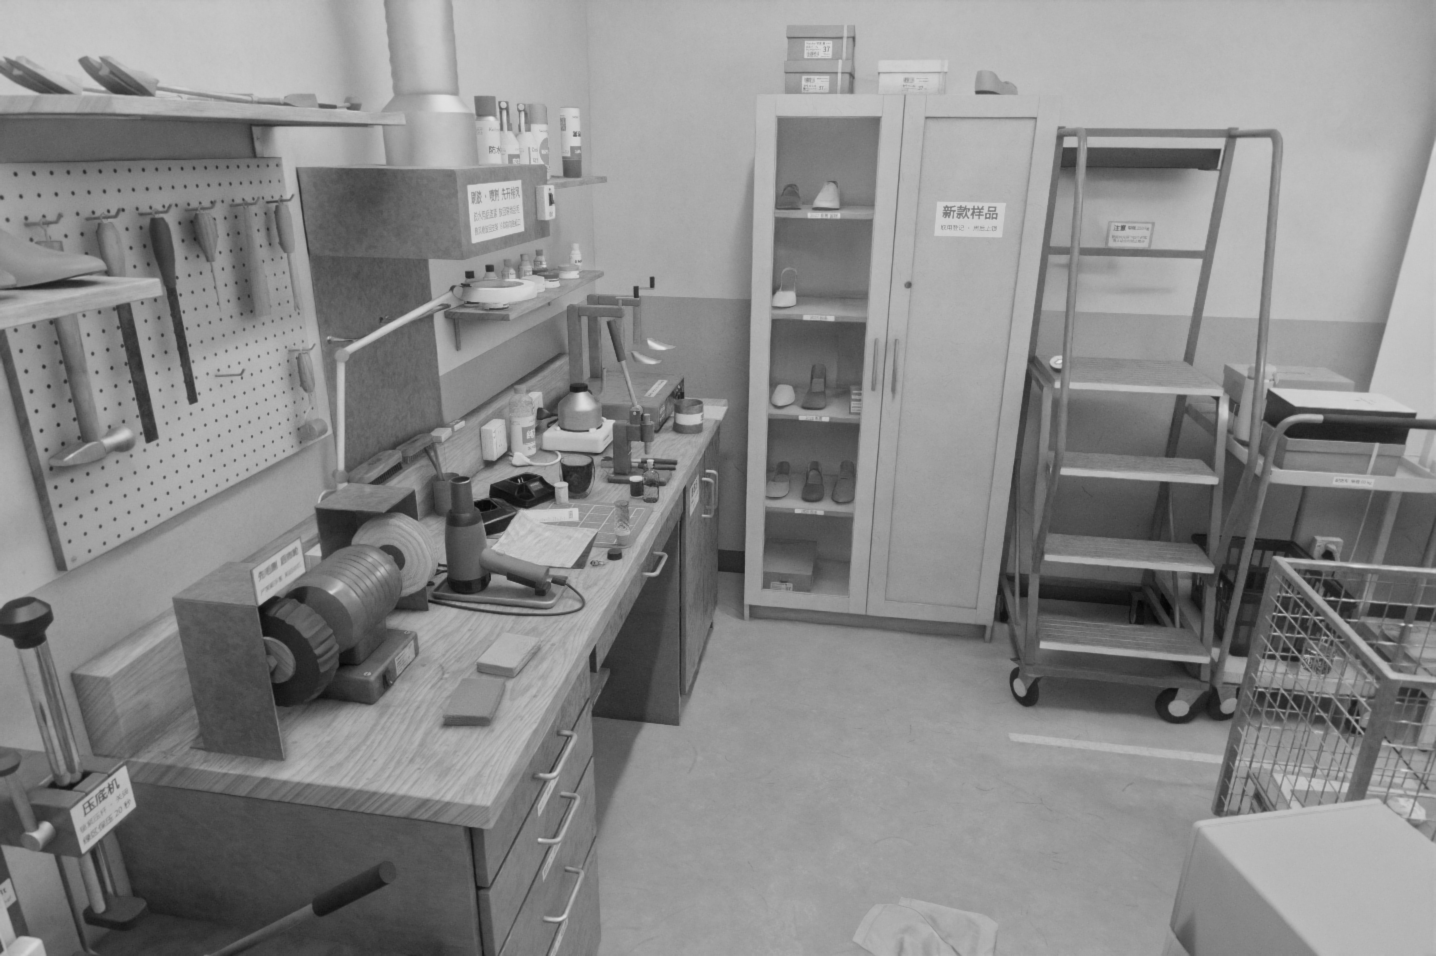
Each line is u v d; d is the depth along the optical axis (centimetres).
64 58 113.7
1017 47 292.1
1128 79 289.8
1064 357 251.8
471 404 239.6
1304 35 278.0
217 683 121.1
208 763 123.1
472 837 121.1
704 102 313.7
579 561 183.2
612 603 170.3
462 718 131.2
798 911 208.2
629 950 197.7
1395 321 292.5
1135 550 272.4
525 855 137.6
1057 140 282.5
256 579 115.4
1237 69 283.9
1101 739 269.8
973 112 263.3
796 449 349.4
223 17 140.6
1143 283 309.4
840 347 333.3
